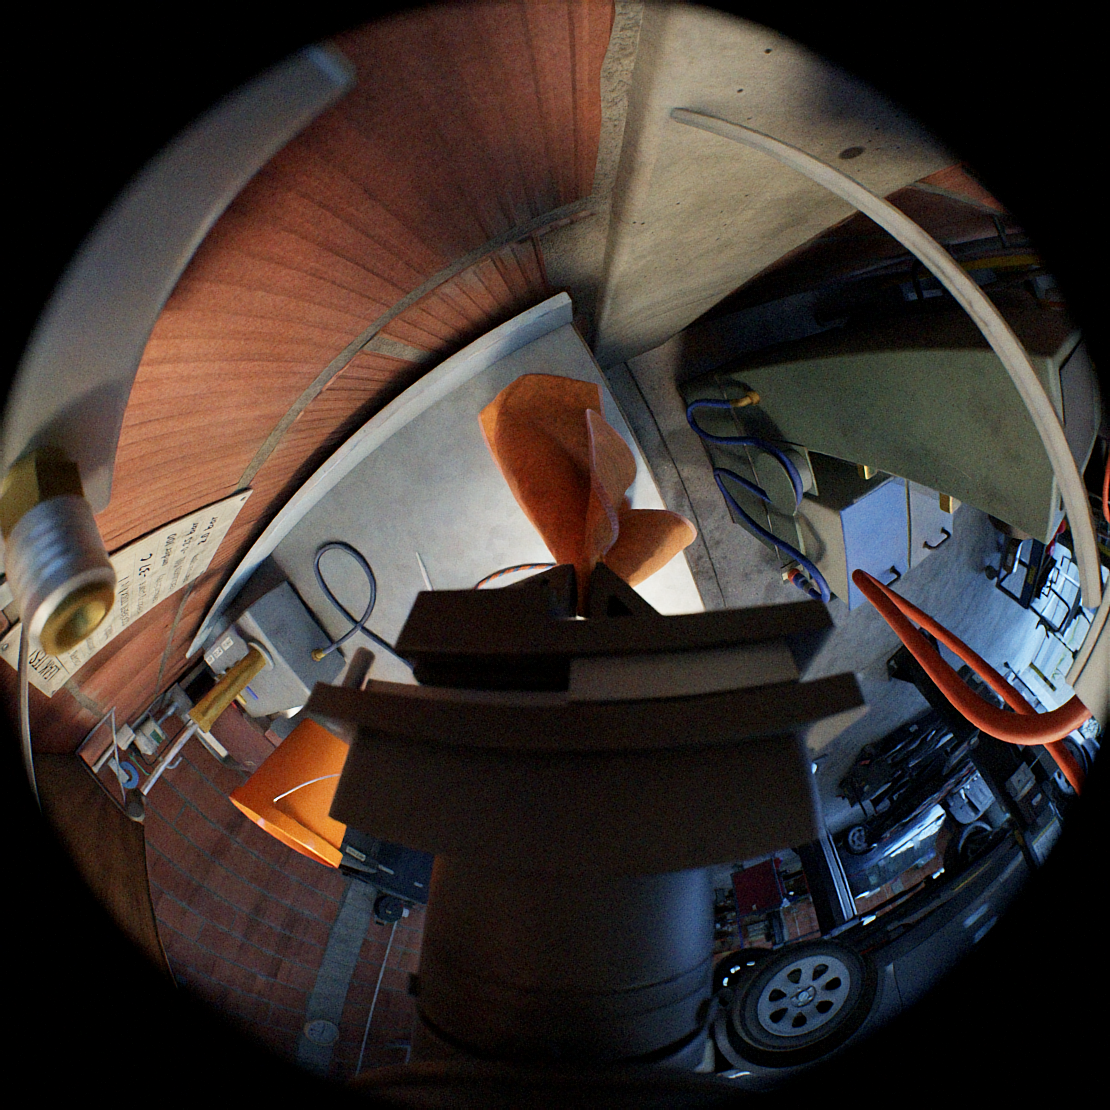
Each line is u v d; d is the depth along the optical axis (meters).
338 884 1.474
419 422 0.316
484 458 0.330
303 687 0.366
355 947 1.096
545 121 0.052
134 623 0.178
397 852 1.917
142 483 0.090
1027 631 1.333
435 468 0.336
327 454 0.341
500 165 0.075
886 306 0.468
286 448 0.238
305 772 0.436
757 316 0.878
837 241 0.242
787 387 0.399
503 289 0.209
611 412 0.303
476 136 0.053
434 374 0.242
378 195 0.064
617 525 0.116
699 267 0.261
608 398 0.298
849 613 1.360
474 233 0.122
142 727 0.523
